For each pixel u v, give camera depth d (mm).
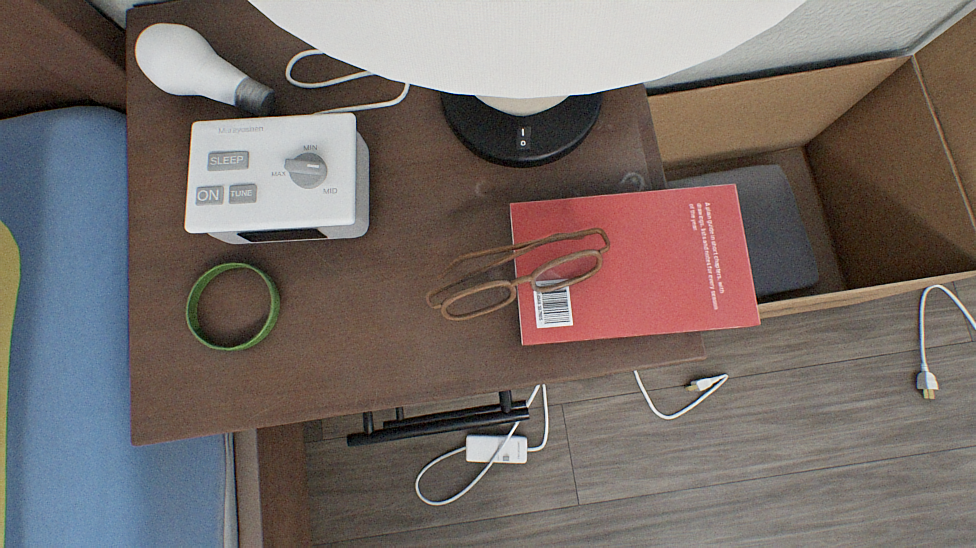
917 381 959
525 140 418
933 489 925
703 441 955
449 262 422
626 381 980
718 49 171
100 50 463
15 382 458
